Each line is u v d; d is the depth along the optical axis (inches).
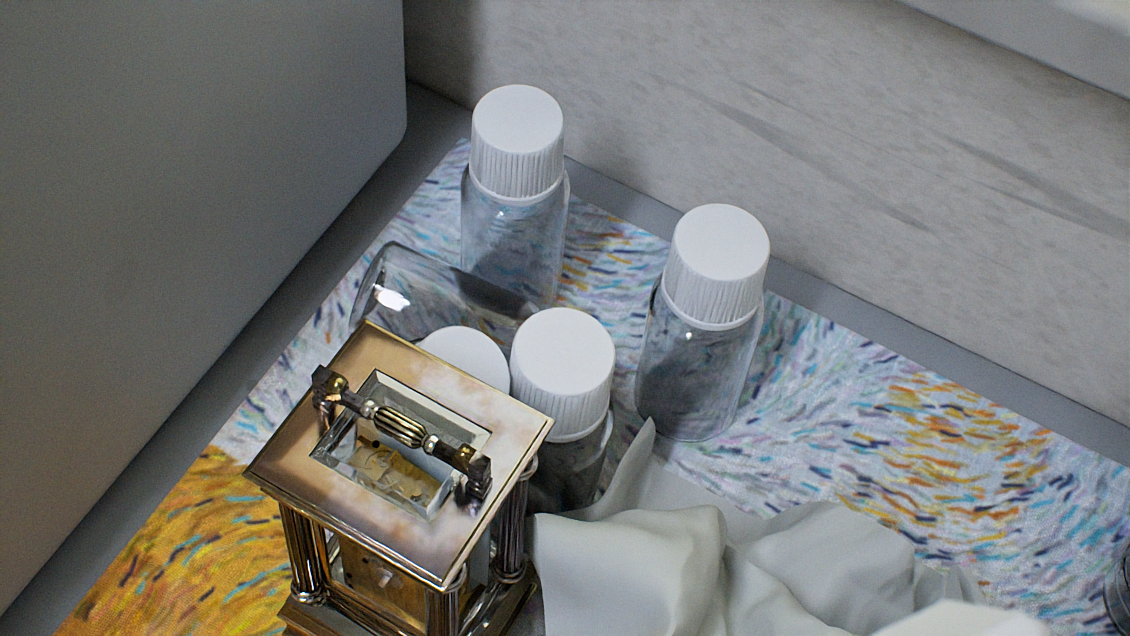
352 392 13.69
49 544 16.55
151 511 17.63
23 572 16.29
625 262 20.19
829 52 17.45
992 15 14.91
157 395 17.35
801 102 18.26
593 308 19.70
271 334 19.22
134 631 16.70
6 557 15.82
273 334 19.22
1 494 15.18
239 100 16.12
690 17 18.24
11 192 13.16
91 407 16.08
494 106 17.24
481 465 13.17
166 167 15.35
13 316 14.01
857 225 19.29
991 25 15.00
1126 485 18.54
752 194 19.95
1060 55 14.82
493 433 13.95
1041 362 19.29
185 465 18.02
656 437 18.55
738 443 18.57
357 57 18.29
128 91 14.13
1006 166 17.25
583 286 19.90
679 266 16.16
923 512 18.16
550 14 19.54
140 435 17.40
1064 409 19.21
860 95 17.67
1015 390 19.34
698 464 18.36
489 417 14.05
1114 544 18.04
